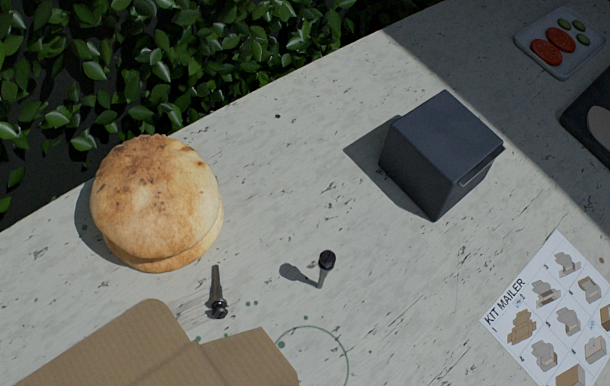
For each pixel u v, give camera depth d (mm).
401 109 768
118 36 610
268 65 815
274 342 536
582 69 919
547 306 600
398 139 638
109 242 558
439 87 812
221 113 715
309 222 630
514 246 649
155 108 746
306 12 793
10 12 481
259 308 556
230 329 537
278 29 827
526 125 791
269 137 700
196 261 578
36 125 605
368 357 539
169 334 521
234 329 538
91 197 533
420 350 550
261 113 725
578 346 571
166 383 490
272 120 719
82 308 524
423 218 656
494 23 955
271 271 584
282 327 547
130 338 511
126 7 561
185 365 504
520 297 604
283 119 723
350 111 750
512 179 717
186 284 560
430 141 630
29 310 511
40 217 580
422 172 629
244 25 728
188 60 693
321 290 579
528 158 748
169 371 498
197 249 568
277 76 832
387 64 826
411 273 606
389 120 751
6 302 511
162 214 525
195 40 703
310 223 629
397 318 570
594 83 879
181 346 515
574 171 747
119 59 637
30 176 647
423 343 555
